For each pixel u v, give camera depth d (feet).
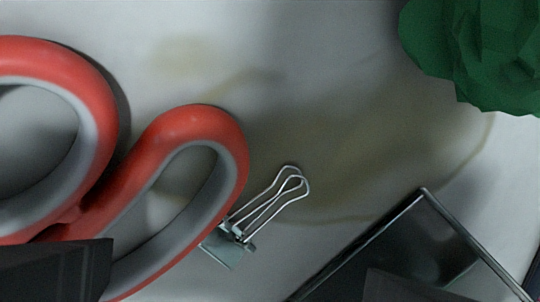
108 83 0.349
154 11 0.331
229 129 0.369
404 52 0.436
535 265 0.803
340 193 0.518
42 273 0.239
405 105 0.474
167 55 0.351
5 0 0.293
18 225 0.348
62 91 0.302
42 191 0.355
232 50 0.370
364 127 0.471
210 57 0.367
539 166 0.641
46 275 0.244
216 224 0.421
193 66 0.364
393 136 0.495
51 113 0.347
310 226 0.536
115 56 0.339
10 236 0.351
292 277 0.582
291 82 0.409
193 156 0.417
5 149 0.350
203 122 0.357
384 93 0.454
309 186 0.466
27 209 0.351
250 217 0.491
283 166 0.459
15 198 0.363
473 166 0.584
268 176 0.463
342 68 0.420
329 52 0.405
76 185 0.346
